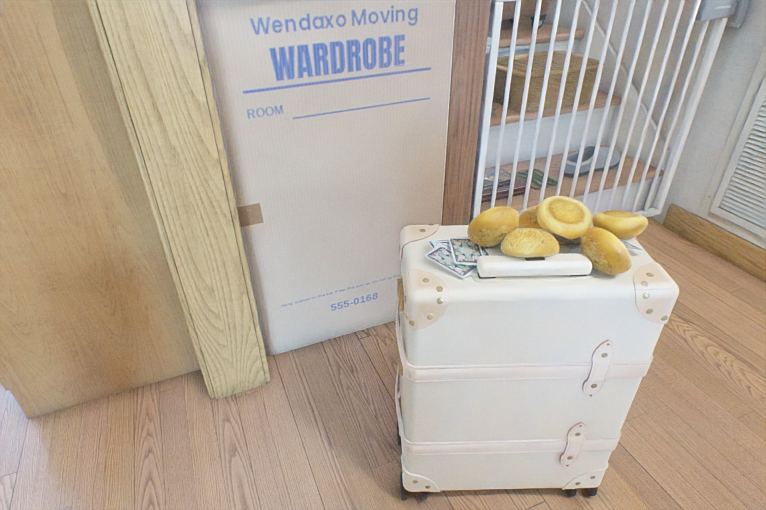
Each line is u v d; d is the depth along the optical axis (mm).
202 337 1076
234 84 916
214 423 1127
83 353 1119
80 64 835
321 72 964
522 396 768
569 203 722
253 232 1090
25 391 1114
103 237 1000
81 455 1068
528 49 1886
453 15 1004
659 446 1048
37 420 1148
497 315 674
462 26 1081
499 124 1680
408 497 970
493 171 1648
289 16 891
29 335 1049
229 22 861
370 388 1200
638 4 1691
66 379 1137
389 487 988
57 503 979
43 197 920
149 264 1067
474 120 1218
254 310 1098
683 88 1491
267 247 1123
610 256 636
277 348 1292
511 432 818
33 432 1120
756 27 1374
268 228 1099
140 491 995
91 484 1011
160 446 1081
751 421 1093
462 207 1349
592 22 1247
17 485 1013
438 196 1229
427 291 659
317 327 1306
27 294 1002
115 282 1059
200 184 899
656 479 987
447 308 667
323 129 1028
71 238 977
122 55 751
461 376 737
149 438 1099
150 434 1107
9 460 1062
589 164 1701
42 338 1063
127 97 783
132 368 1188
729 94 1482
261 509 958
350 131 1052
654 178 1657
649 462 1018
